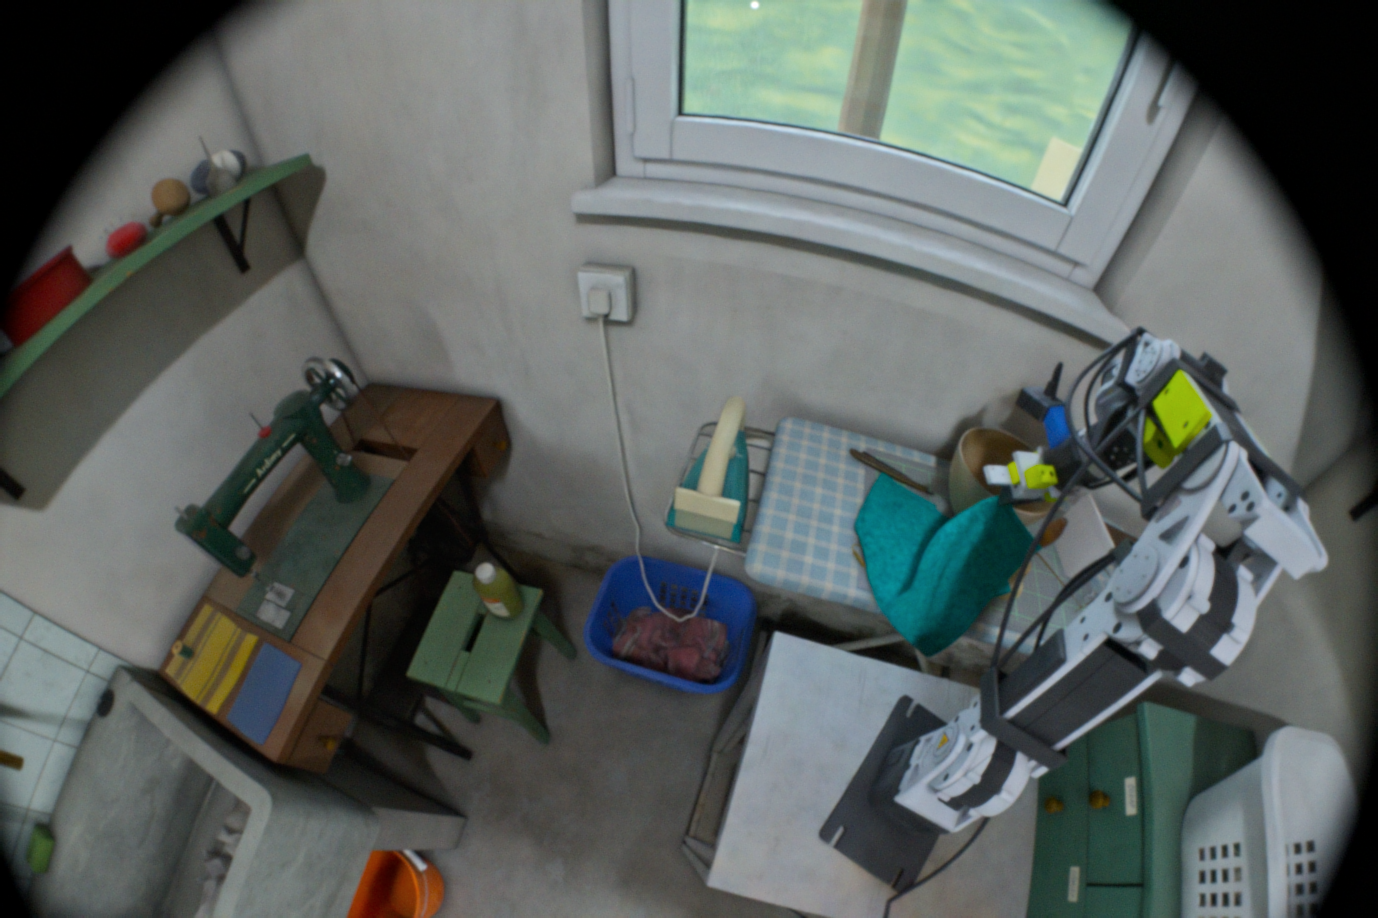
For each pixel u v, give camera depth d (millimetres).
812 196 560
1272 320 329
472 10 348
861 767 500
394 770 1287
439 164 560
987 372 635
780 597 1434
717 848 466
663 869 1184
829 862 455
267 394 796
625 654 1471
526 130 502
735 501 607
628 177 604
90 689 504
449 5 340
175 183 364
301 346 839
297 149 530
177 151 385
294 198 622
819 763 512
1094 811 599
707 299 694
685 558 1401
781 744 524
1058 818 682
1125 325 460
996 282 486
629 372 870
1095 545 586
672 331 765
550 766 1323
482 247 691
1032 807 473
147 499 587
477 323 845
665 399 906
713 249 617
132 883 500
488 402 1006
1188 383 216
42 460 372
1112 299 463
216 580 758
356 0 315
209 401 665
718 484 605
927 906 424
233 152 446
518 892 1135
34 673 393
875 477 742
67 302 277
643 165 581
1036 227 459
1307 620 441
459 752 1279
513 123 494
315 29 344
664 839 1227
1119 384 326
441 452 925
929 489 734
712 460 599
